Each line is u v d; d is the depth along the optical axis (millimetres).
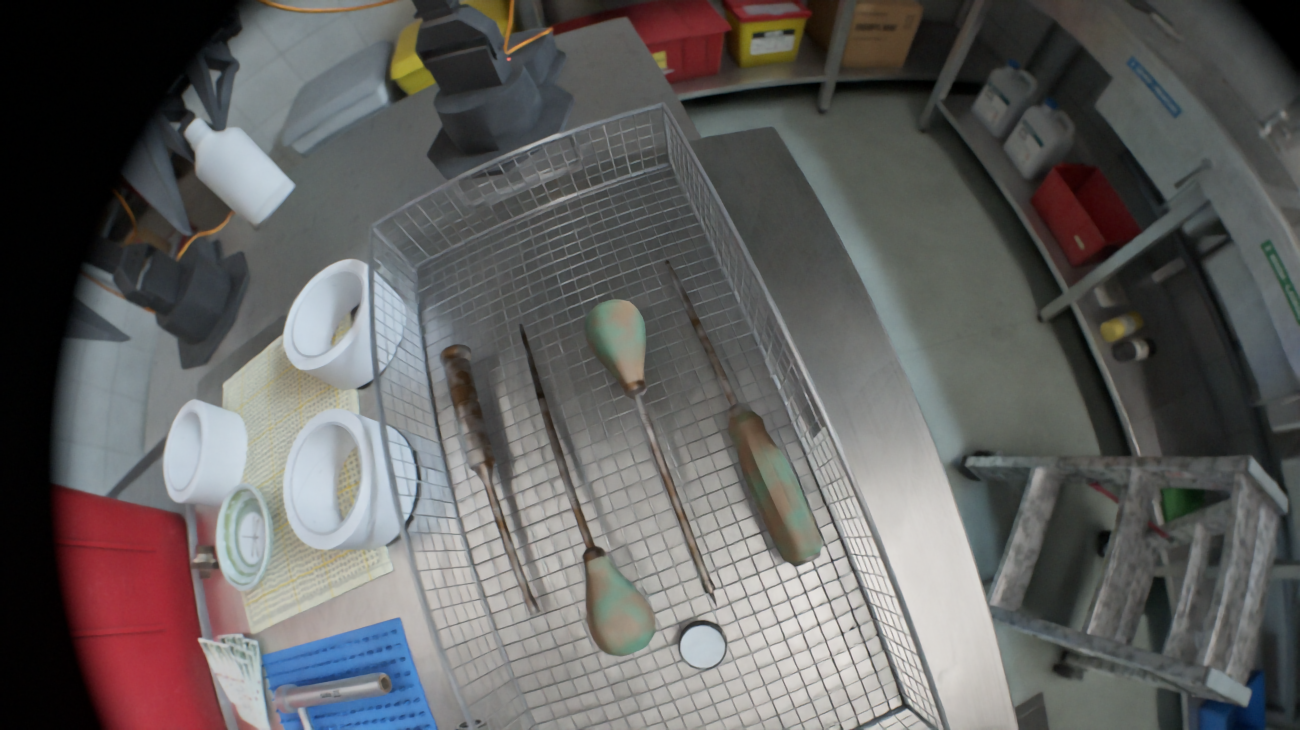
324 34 686
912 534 292
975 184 1448
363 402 289
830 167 1416
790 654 276
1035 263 1399
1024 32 1171
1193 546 704
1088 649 645
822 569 286
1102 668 892
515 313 305
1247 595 465
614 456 289
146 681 167
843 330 313
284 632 254
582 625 273
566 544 281
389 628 261
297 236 414
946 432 1269
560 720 262
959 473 1251
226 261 397
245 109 717
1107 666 872
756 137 342
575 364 297
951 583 287
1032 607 1196
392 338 287
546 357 301
